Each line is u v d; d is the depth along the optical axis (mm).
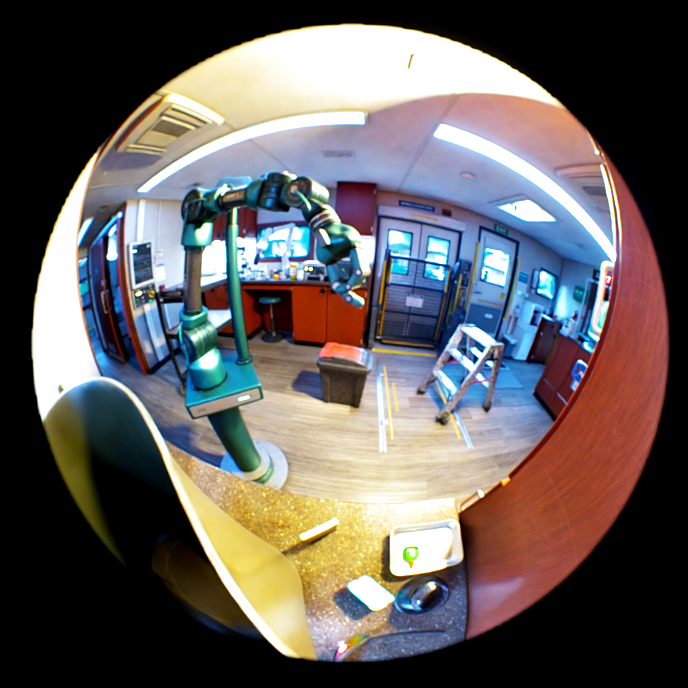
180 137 336
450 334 2337
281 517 222
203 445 1092
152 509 80
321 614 68
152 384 1482
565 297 2094
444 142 717
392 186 1871
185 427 1177
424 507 250
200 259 446
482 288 2585
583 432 73
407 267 2451
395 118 580
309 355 2448
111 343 1472
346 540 199
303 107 487
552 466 98
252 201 329
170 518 97
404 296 2639
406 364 2420
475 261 2337
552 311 2391
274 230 2241
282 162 1236
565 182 361
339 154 1139
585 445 65
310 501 259
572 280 1845
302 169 1457
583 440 70
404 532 208
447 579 112
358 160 1256
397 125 652
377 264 2620
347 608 83
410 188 1831
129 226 855
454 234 2298
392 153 1052
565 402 1215
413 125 618
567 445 89
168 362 1908
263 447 1175
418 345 2758
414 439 1399
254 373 733
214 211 386
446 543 176
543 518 70
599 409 61
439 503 253
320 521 227
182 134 320
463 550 157
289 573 86
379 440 1390
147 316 1479
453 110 367
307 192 295
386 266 2321
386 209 2151
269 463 995
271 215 2328
